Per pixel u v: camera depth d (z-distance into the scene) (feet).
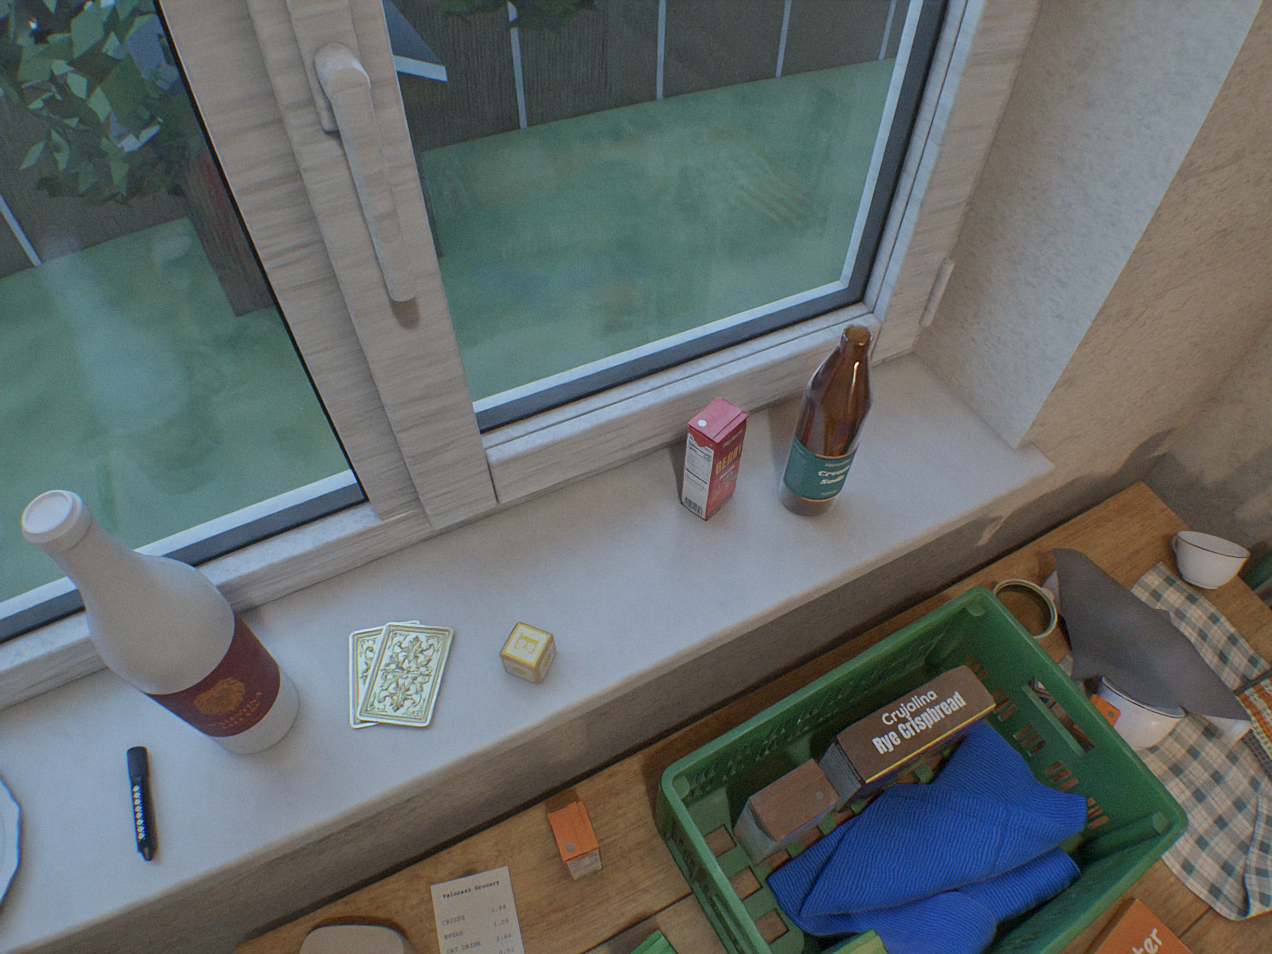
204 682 1.515
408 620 2.098
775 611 2.195
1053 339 2.267
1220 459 3.652
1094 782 2.344
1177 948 2.238
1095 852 2.382
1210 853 2.497
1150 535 3.368
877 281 2.423
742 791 2.574
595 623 2.118
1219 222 2.062
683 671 2.587
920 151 2.043
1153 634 2.729
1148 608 2.816
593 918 2.343
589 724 2.517
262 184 1.271
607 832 2.510
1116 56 1.727
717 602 2.176
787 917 2.333
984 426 2.653
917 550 2.888
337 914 2.299
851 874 2.328
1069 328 2.197
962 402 2.721
